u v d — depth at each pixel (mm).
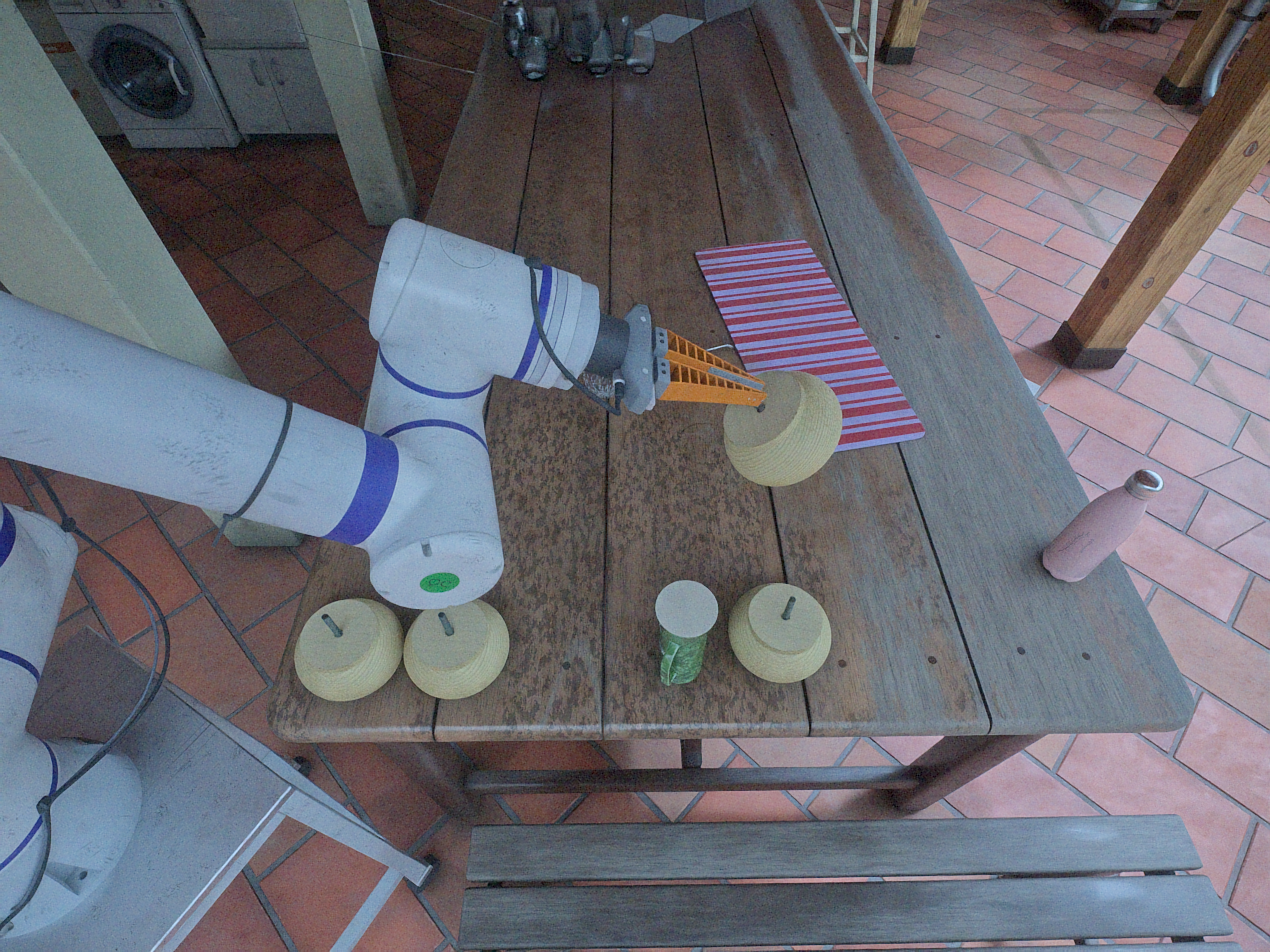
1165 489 1998
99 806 713
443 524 483
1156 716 794
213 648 1668
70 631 1692
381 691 806
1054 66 3948
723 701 801
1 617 653
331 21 2235
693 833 1017
